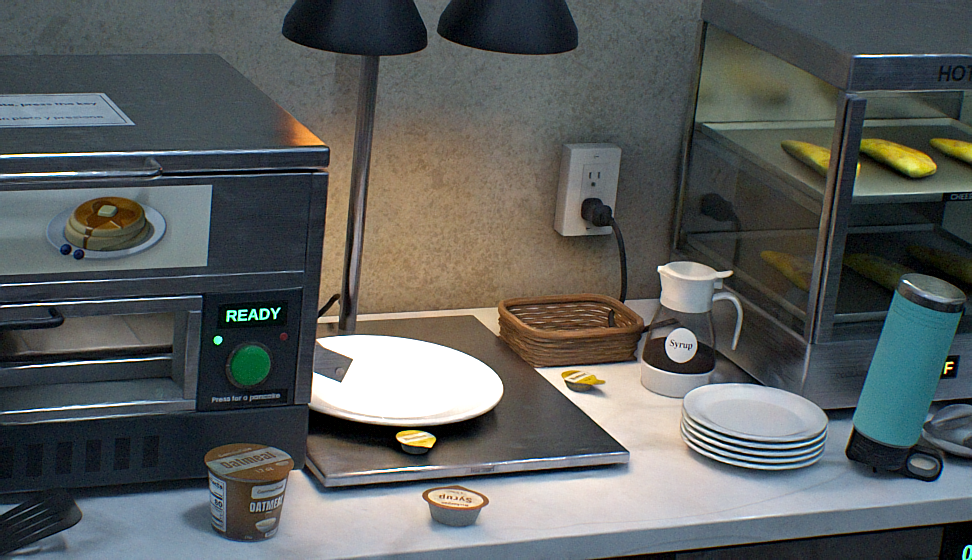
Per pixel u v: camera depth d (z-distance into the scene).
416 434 2.617
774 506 2.616
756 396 2.802
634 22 3.096
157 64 2.683
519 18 2.643
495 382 2.765
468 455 2.612
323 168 2.446
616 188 3.131
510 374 2.856
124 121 2.451
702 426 2.704
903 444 2.686
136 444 2.458
